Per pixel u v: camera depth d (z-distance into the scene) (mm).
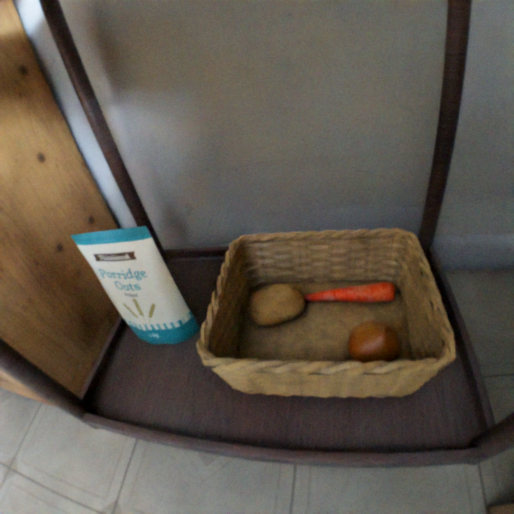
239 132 506
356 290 447
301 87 433
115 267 385
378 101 426
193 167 571
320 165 529
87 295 580
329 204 586
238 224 659
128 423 379
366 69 394
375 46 366
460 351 360
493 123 400
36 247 453
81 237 373
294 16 355
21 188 416
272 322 437
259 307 438
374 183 534
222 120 493
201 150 542
